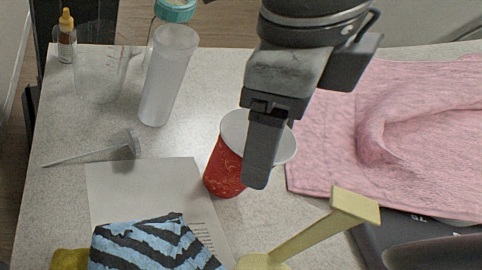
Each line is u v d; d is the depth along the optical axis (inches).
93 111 20.47
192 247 14.05
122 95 21.43
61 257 13.75
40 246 15.01
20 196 55.59
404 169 16.53
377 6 75.44
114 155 18.31
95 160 18.07
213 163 15.56
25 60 78.97
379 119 18.17
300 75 9.22
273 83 9.82
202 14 92.91
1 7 60.41
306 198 16.85
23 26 80.67
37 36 43.26
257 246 15.22
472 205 15.46
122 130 19.50
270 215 16.21
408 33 69.54
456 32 65.20
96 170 17.64
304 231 12.61
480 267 10.58
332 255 15.12
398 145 18.92
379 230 15.13
